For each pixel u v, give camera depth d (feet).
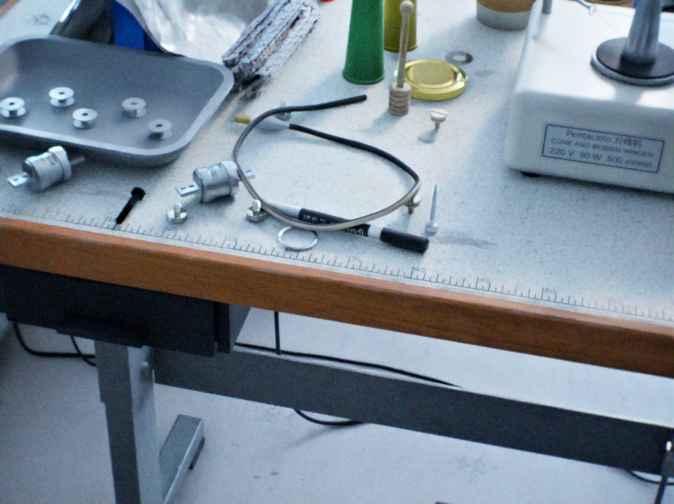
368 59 3.809
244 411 6.208
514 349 3.041
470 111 3.741
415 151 3.545
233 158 3.360
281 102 3.642
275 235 3.191
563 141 3.323
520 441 4.786
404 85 3.682
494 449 6.048
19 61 3.809
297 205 3.305
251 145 3.543
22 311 3.367
